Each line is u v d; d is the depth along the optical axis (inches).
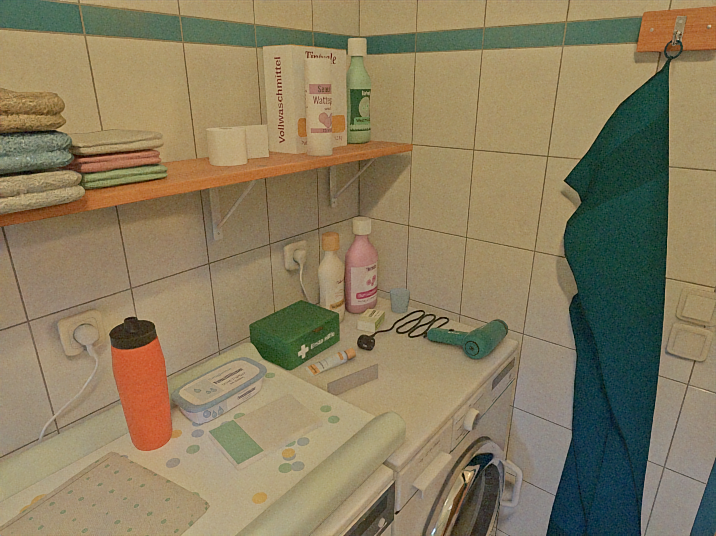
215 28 42.16
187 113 41.87
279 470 33.57
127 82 37.38
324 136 43.66
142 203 40.49
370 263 57.53
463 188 53.82
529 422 56.97
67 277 37.11
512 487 61.20
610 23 41.02
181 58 40.35
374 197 61.96
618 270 42.52
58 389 38.46
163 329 44.79
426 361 48.88
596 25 41.69
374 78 57.01
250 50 45.47
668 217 42.35
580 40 42.75
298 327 48.76
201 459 34.54
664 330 45.09
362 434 35.24
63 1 32.94
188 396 38.35
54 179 25.37
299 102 44.61
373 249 57.88
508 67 47.20
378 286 65.80
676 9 37.00
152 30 37.98
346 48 55.52
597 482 52.50
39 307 36.02
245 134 39.59
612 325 44.25
